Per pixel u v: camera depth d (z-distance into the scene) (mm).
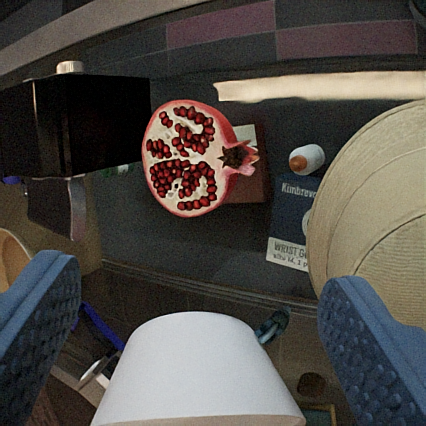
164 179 297
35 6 1807
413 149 187
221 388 228
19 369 52
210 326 287
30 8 1838
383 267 160
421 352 57
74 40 391
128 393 234
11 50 473
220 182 272
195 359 251
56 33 406
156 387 230
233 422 251
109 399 243
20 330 55
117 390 246
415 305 149
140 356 267
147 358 261
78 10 376
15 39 1988
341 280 87
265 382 249
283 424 281
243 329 304
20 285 67
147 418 207
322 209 266
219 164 268
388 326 66
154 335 283
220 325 292
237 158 261
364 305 76
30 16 1852
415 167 171
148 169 305
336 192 249
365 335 68
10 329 54
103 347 467
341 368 75
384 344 61
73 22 385
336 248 205
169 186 299
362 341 68
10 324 55
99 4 357
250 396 227
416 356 56
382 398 55
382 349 61
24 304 62
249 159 270
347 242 190
